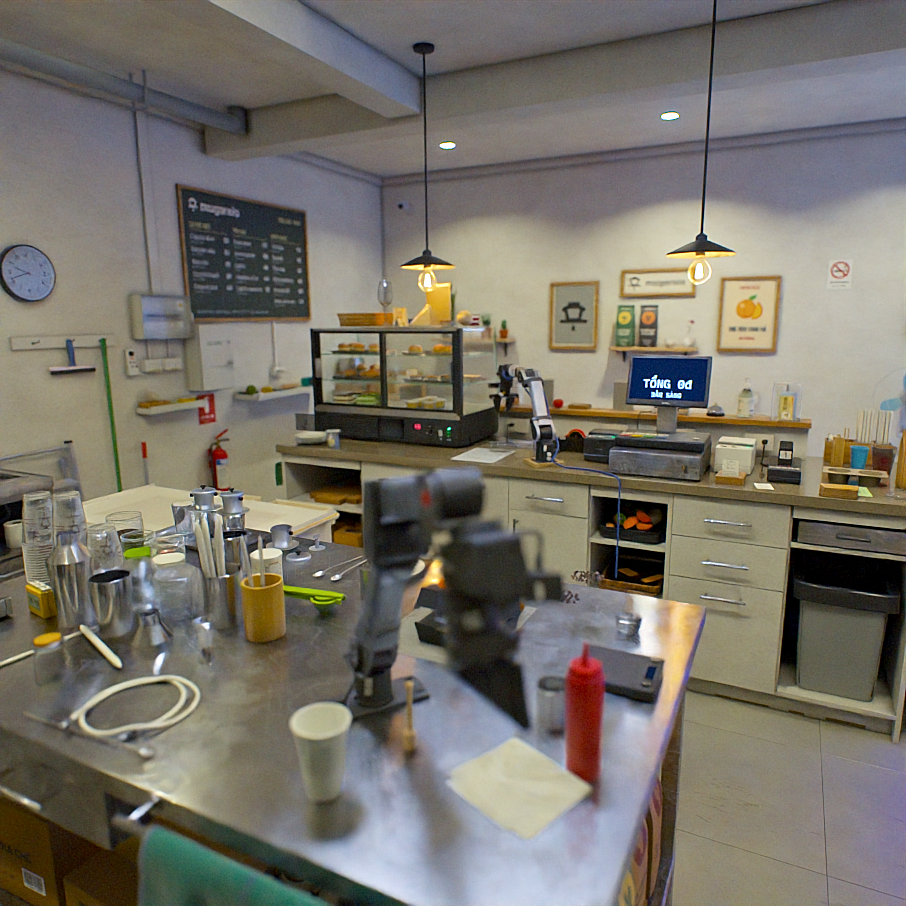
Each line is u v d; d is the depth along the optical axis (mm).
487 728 1104
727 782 2266
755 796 2199
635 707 1160
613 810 918
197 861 852
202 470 4570
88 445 3809
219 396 4654
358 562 1860
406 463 3168
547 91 3319
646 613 1527
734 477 2591
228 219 4583
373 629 1045
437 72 3523
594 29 3010
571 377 5722
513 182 5646
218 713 1152
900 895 1818
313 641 1407
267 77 3575
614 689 1194
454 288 6056
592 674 945
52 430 3615
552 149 5163
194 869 848
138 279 4012
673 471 2683
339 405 3648
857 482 2621
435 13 2839
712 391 5241
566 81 3271
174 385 4307
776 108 4177
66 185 3577
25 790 1172
